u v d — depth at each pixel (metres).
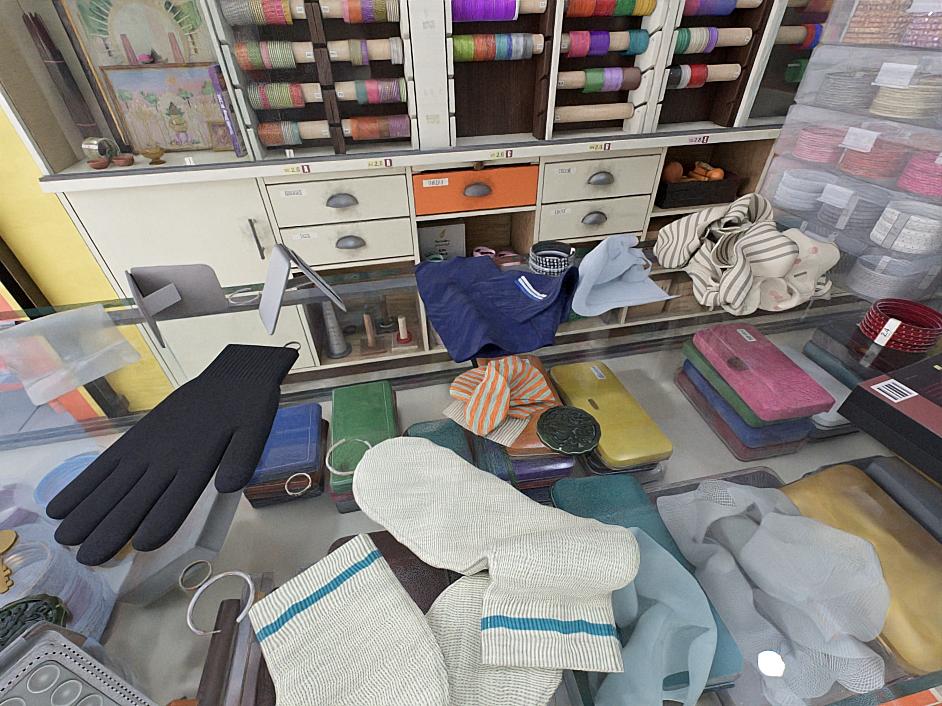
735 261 0.539
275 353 0.462
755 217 0.611
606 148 1.446
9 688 0.182
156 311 0.509
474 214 1.539
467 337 0.483
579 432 0.378
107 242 1.352
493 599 0.258
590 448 0.365
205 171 1.253
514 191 1.517
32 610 0.272
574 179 1.535
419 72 1.243
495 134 1.533
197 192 1.318
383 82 1.280
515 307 0.532
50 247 1.329
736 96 1.507
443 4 1.161
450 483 0.331
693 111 1.626
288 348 0.470
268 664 0.248
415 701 0.214
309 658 0.247
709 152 1.911
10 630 0.265
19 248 1.314
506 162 1.448
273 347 0.472
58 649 0.195
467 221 1.879
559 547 0.255
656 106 1.443
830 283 0.533
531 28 1.363
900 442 0.353
